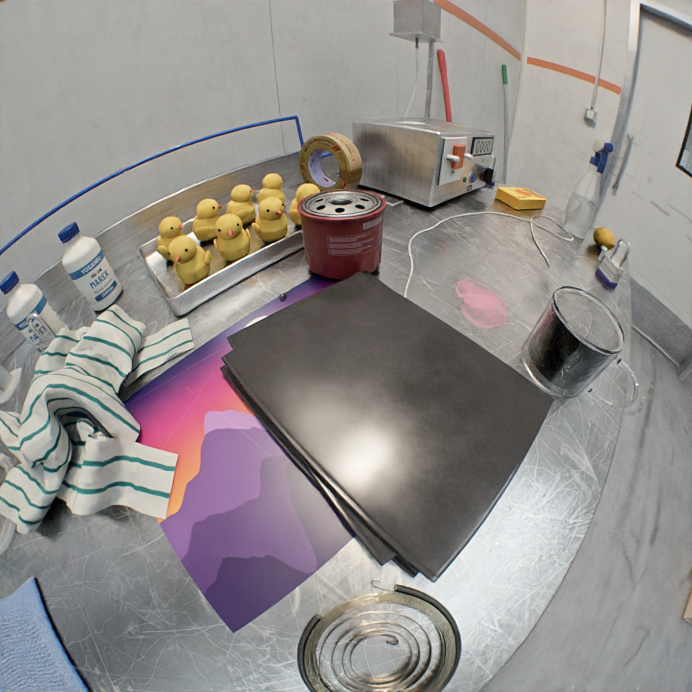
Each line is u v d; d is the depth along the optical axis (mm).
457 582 140
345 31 414
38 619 75
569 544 140
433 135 361
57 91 165
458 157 382
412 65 600
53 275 310
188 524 168
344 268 311
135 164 318
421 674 97
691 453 771
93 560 136
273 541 164
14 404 226
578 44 544
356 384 210
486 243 396
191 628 118
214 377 251
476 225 437
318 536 166
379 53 513
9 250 255
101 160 315
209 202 371
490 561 146
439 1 424
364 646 117
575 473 175
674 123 441
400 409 195
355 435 184
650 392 1087
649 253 1079
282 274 349
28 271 307
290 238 357
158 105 323
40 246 307
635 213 1034
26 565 109
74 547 138
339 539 165
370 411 195
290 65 423
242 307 312
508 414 187
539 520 158
